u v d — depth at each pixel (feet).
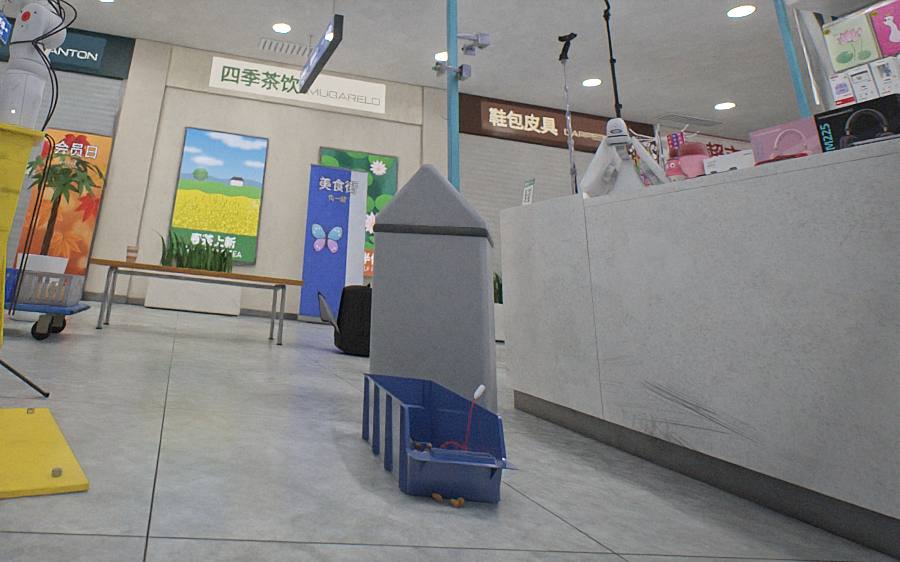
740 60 19.805
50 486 2.868
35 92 3.999
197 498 3.008
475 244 5.323
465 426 4.034
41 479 2.944
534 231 6.919
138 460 3.516
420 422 4.741
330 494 3.276
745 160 5.103
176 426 4.407
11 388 5.111
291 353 10.186
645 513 3.522
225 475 3.410
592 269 5.843
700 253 4.643
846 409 3.492
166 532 2.572
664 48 19.520
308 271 20.858
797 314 3.848
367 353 10.811
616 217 5.620
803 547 3.224
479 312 5.104
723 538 3.233
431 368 5.125
